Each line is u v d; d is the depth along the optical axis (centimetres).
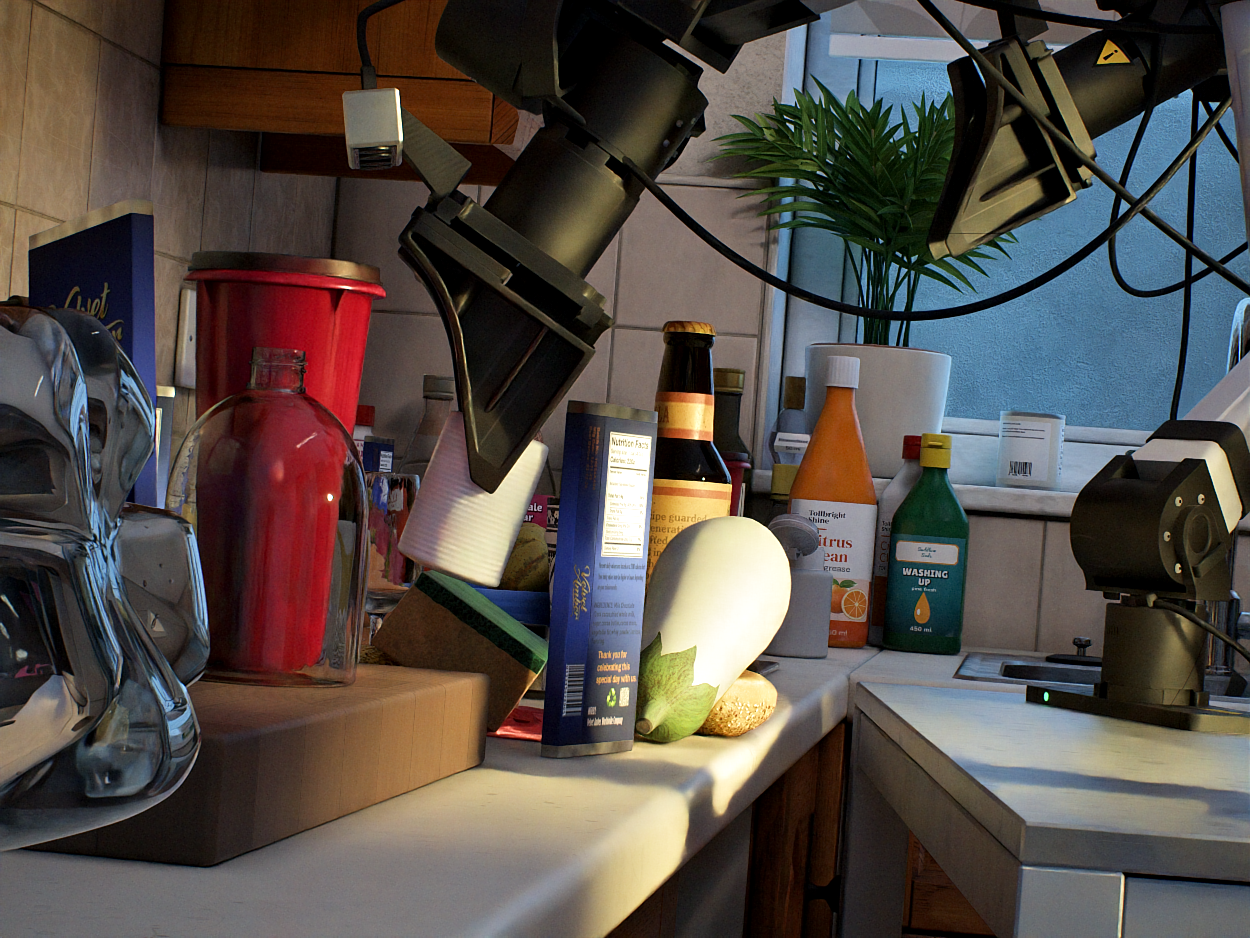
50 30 212.7
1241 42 119.0
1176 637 170.9
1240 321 260.3
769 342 292.6
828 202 296.4
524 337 126.3
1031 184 167.8
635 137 127.5
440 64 235.6
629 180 128.0
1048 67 166.2
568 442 134.1
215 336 118.5
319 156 268.5
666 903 135.8
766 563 152.4
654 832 113.7
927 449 279.2
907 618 277.9
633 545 139.3
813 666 237.0
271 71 237.8
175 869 86.6
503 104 234.8
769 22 130.0
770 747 162.6
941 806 133.4
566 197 127.0
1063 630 287.5
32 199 211.7
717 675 147.6
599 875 99.5
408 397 298.0
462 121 235.2
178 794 87.6
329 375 118.6
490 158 266.1
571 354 126.5
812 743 194.8
